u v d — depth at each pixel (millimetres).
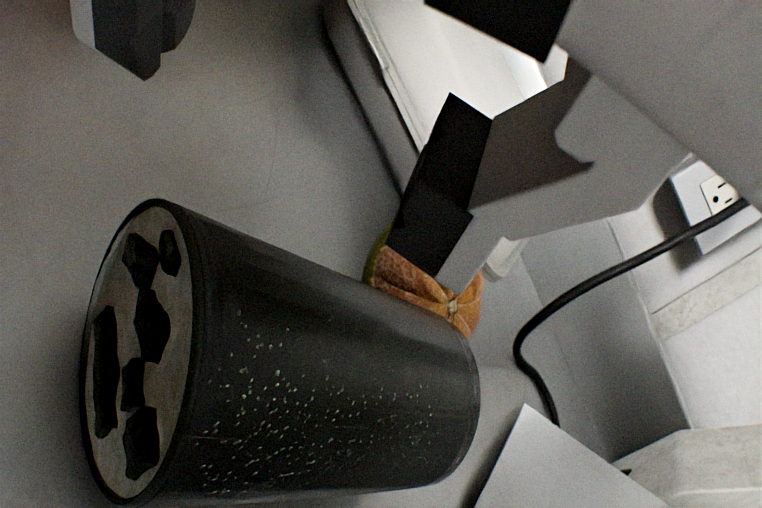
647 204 563
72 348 170
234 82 301
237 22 326
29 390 153
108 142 214
